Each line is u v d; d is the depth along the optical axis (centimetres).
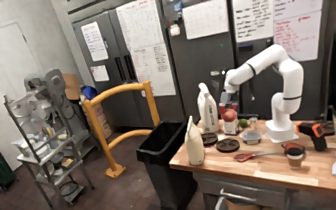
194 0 241.9
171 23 263.7
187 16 250.8
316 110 233.6
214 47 254.4
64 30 497.2
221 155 160.9
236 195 151.4
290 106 135.0
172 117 336.3
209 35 251.0
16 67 435.1
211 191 161.5
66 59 511.6
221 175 150.9
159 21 275.6
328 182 121.1
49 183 280.2
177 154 176.5
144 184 297.4
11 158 437.4
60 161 301.4
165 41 284.1
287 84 130.3
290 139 152.2
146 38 295.3
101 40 335.4
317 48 209.5
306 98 232.8
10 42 425.4
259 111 263.4
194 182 259.5
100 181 331.4
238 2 222.4
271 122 160.3
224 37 244.2
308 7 199.8
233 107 149.0
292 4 203.5
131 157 354.7
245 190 145.5
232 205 176.6
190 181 254.2
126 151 373.1
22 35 440.1
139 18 287.1
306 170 130.4
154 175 225.8
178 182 232.6
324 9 196.6
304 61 218.8
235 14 228.5
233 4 225.3
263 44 228.9
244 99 265.4
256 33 227.1
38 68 466.0
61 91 343.0
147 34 291.9
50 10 478.8
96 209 289.0
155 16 275.1
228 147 161.7
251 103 263.6
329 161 130.8
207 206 181.9
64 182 358.3
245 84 256.7
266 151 151.0
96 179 338.2
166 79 309.3
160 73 309.6
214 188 158.5
